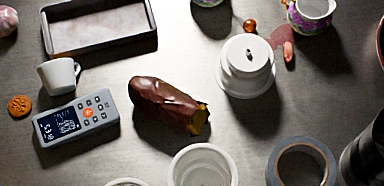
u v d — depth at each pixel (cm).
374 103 100.3
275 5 107.1
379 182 84.6
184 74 103.0
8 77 103.6
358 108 100.1
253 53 95.5
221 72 99.5
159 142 98.9
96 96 99.3
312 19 98.4
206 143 89.7
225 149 98.2
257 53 95.5
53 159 98.4
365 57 103.2
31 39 106.0
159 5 107.7
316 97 100.9
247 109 100.5
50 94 99.2
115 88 102.4
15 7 108.3
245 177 96.6
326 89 101.4
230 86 100.1
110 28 105.9
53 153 98.7
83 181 97.0
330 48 103.9
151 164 97.7
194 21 106.4
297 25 100.8
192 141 98.8
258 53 95.4
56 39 105.4
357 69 102.5
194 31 105.7
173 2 107.8
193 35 105.5
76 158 98.3
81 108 98.6
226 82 100.0
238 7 107.1
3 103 102.0
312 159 97.3
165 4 107.7
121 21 106.3
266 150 98.0
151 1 108.0
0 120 100.9
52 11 106.7
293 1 100.2
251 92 100.7
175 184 93.0
